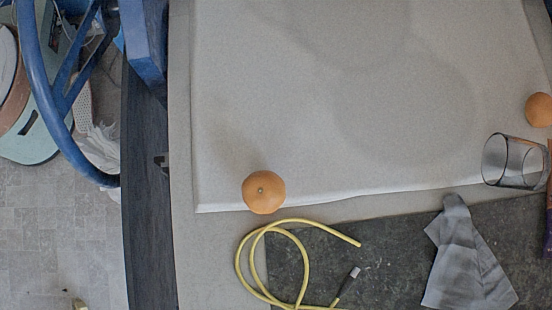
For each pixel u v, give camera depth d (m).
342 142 0.617
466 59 0.648
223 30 0.665
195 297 0.567
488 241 0.577
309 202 0.597
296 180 0.605
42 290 1.402
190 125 0.628
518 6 0.680
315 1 0.675
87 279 1.418
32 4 0.414
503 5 0.680
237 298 0.566
